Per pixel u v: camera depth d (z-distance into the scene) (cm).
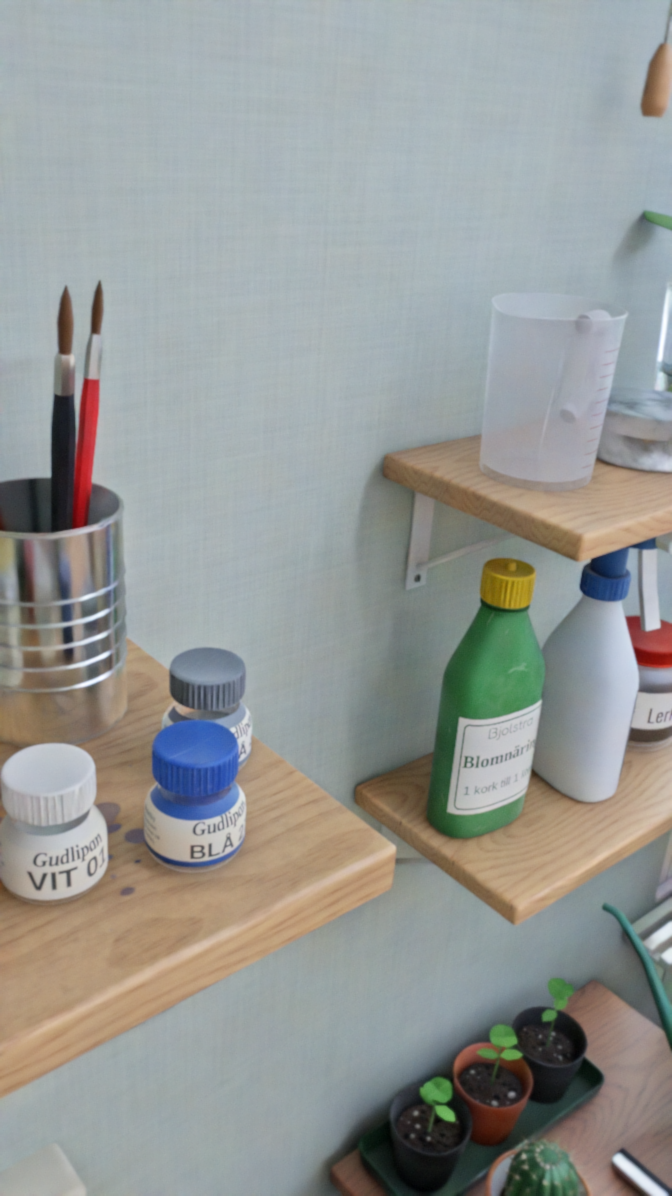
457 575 74.3
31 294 47.2
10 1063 32.1
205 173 50.5
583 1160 92.2
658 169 72.2
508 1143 92.9
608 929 113.5
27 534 41.3
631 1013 107.5
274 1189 88.8
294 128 52.8
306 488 62.1
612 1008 108.0
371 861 40.6
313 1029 83.7
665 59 63.3
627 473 64.3
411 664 74.7
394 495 67.2
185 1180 80.0
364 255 58.6
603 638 70.9
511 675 65.9
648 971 96.6
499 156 62.3
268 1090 82.7
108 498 46.5
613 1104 97.6
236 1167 83.8
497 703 66.2
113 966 34.9
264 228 53.8
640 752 81.5
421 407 65.8
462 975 96.3
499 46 59.3
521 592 64.2
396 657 73.3
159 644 59.3
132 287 50.3
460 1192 86.8
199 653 44.5
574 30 62.5
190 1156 79.2
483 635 65.4
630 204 71.7
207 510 58.0
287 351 57.6
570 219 68.3
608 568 69.8
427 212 60.3
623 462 65.2
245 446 58.1
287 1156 88.2
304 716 69.4
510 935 99.4
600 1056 102.4
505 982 102.4
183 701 43.0
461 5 56.6
